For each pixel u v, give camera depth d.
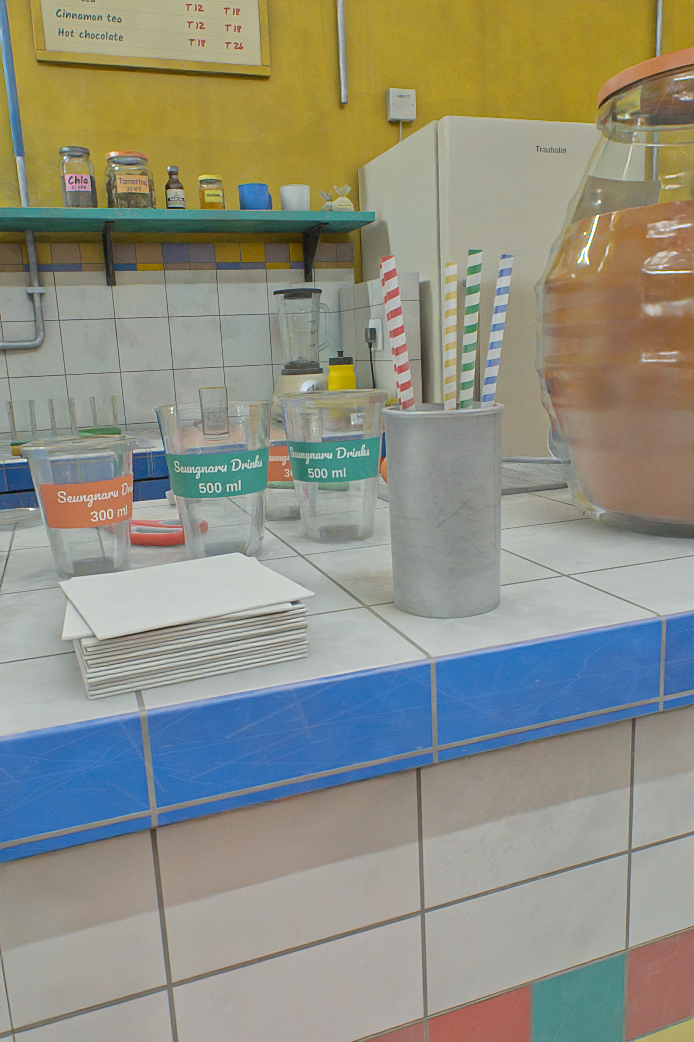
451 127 1.912
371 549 0.668
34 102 2.144
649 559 0.599
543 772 0.497
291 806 0.442
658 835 0.540
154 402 2.377
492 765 0.483
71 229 2.179
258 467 0.637
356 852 0.462
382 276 0.498
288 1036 0.469
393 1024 0.493
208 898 0.435
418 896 0.482
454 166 1.931
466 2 2.486
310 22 2.343
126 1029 0.433
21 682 0.421
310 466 0.673
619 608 0.494
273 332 2.458
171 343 2.363
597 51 2.663
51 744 0.368
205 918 0.437
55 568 0.653
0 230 2.143
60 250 2.218
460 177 1.942
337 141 2.431
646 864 0.541
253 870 0.441
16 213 1.970
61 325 2.254
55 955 0.412
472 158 1.943
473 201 1.964
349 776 0.424
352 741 0.420
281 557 0.655
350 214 2.247
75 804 0.377
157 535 0.705
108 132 2.217
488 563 0.491
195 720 0.389
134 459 1.815
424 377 2.171
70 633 0.396
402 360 0.468
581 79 2.662
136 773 0.384
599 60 2.671
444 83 2.509
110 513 0.611
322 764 0.417
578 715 0.468
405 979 0.490
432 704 0.433
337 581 0.580
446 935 0.495
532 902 0.513
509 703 0.450
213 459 0.615
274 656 0.431
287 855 0.447
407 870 0.476
